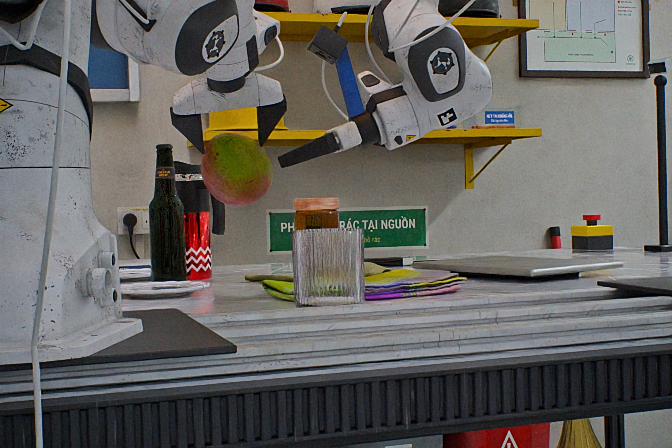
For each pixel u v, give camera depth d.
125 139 2.687
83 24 0.855
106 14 1.139
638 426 3.188
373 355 0.799
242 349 0.765
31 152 0.780
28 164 0.779
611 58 3.127
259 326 0.899
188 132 1.348
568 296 1.115
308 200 1.868
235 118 2.534
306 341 0.795
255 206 2.798
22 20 0.836
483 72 1.439
